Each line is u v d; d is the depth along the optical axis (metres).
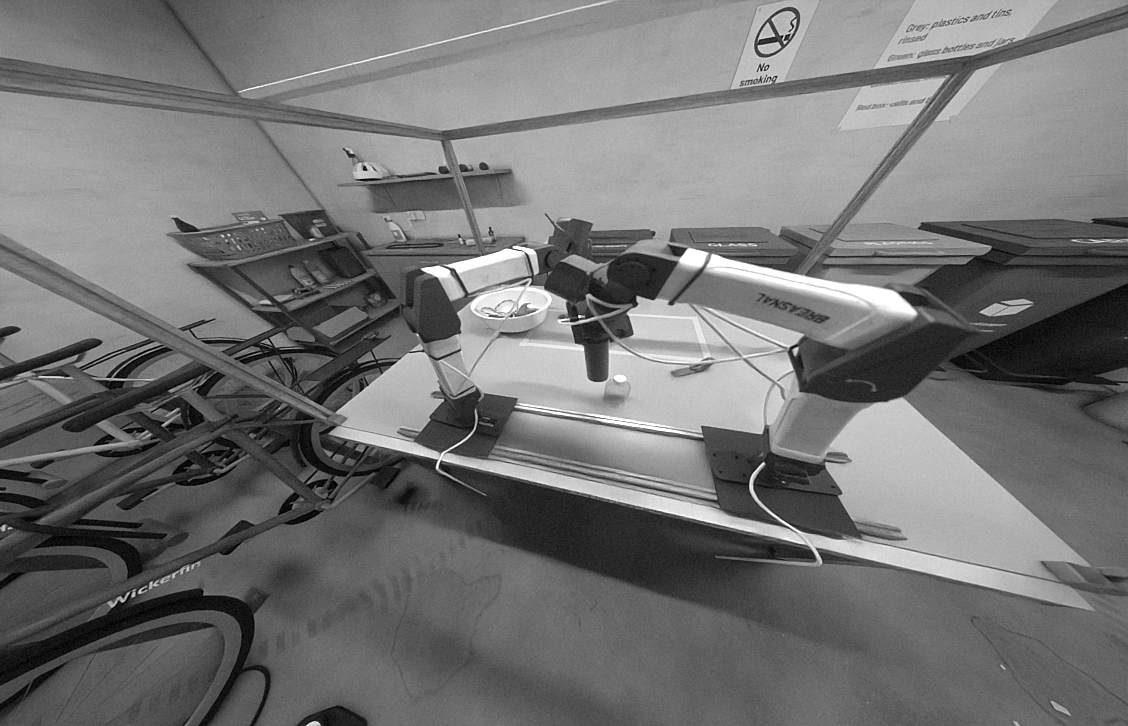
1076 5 0.846
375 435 0.635
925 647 0.698
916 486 0.454
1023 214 1.261
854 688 0.653
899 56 0.993
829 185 1.337
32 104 1.094
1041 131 1.057
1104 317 1.088
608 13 0.300
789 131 1.216
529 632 0.773
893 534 0.387
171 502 1.190
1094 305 1.113
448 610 0.825
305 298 1.897
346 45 1.326
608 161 1.468
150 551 1.024
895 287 0.217
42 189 1.137
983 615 0.737
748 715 0.633
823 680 0.667
